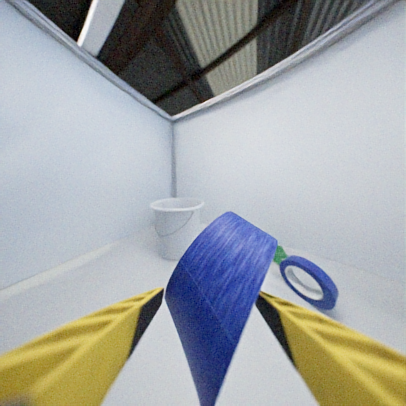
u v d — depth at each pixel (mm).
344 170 532
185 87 2068
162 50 1671
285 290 414
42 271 530
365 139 504
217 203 879
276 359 280
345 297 423
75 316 360
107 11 462
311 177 581
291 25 1486
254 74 1910
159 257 557
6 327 372
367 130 501
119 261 540
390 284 503
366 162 507
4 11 481
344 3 1434
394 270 519
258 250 78
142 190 835
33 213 494
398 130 477
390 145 485
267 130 654
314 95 557
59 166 527
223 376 57
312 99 560
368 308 405
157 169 935
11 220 469
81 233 593
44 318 371
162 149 965
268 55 1709
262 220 719
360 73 505
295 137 596
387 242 513
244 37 1511
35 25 515
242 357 276
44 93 508
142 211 847
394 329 371
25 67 488
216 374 59
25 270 504
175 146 1050
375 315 392
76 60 575
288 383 260
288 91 598
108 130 650
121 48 1506
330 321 55
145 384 253
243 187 758
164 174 1002
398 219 496
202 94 2282
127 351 54
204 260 77
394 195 492
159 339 297
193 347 68
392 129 481
